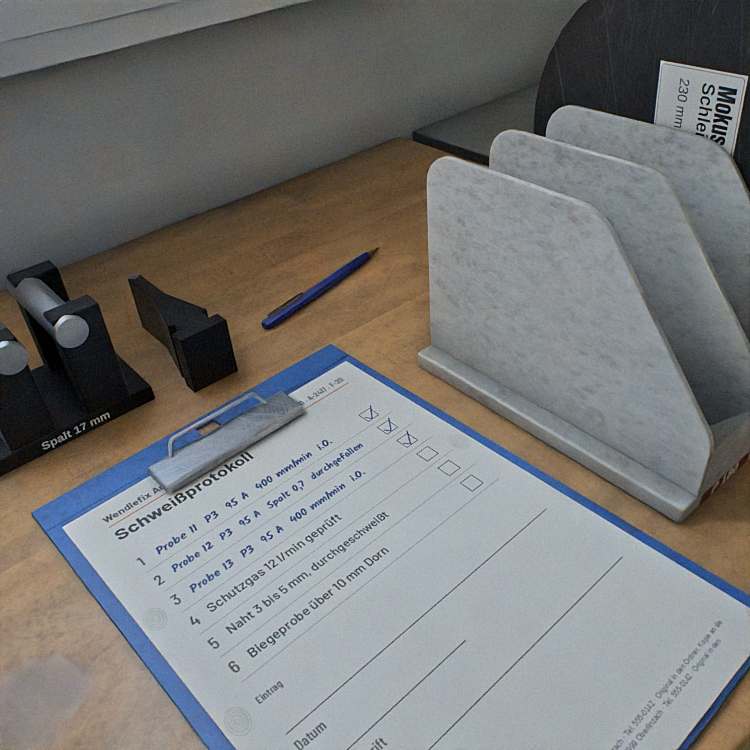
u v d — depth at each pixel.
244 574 0.384
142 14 0.573
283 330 0.567
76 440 0.484
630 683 0.323
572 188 0.433
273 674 0.338
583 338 0.404
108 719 0.332
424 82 0.863
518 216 0.400
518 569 0.374
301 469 0.441
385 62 0.815
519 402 0.463
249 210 0.740
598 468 0.422
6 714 0.338
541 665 0.332
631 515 0.401
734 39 0.380
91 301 0.454
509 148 0.456
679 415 0.377
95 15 0.548
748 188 0.416
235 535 0.405
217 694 0.333
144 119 0.670
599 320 0.389
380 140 0.859
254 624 0.360
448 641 0.345
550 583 0.366
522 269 0.416
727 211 0.425
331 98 0.790
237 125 0.732
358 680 0.333
